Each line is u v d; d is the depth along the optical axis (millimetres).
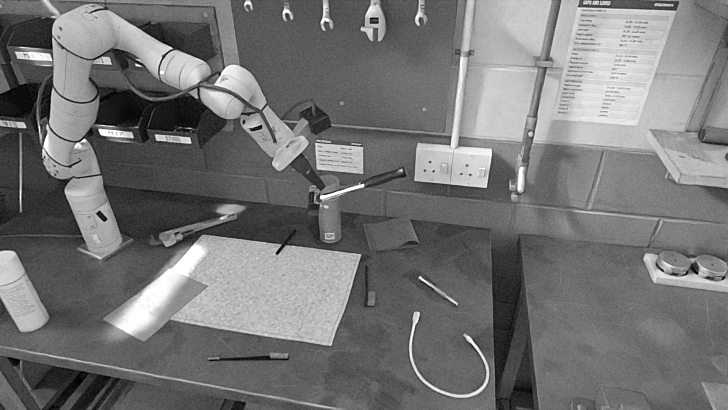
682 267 1233
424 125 1293
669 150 1092
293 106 1062
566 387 991
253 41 1260
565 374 1018
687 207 1301
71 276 1286
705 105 1138
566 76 1176
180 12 1275
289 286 1244
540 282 1260
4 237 1435
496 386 1868
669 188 1282
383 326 1133
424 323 1140
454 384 998
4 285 1040
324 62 1252
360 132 1378
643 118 1195
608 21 1091
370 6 1107
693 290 1233
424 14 1137
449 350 1072
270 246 1387
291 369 1030
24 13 1372
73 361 1059
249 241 1407
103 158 1631
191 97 1394
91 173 1259
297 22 1209
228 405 1733
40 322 1127
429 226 1476
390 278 1275
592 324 1136
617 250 1373
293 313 1163
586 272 1293
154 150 1567
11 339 1103
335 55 1236
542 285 1251
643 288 1240
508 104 1245
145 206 1576
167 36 1304
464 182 1348
